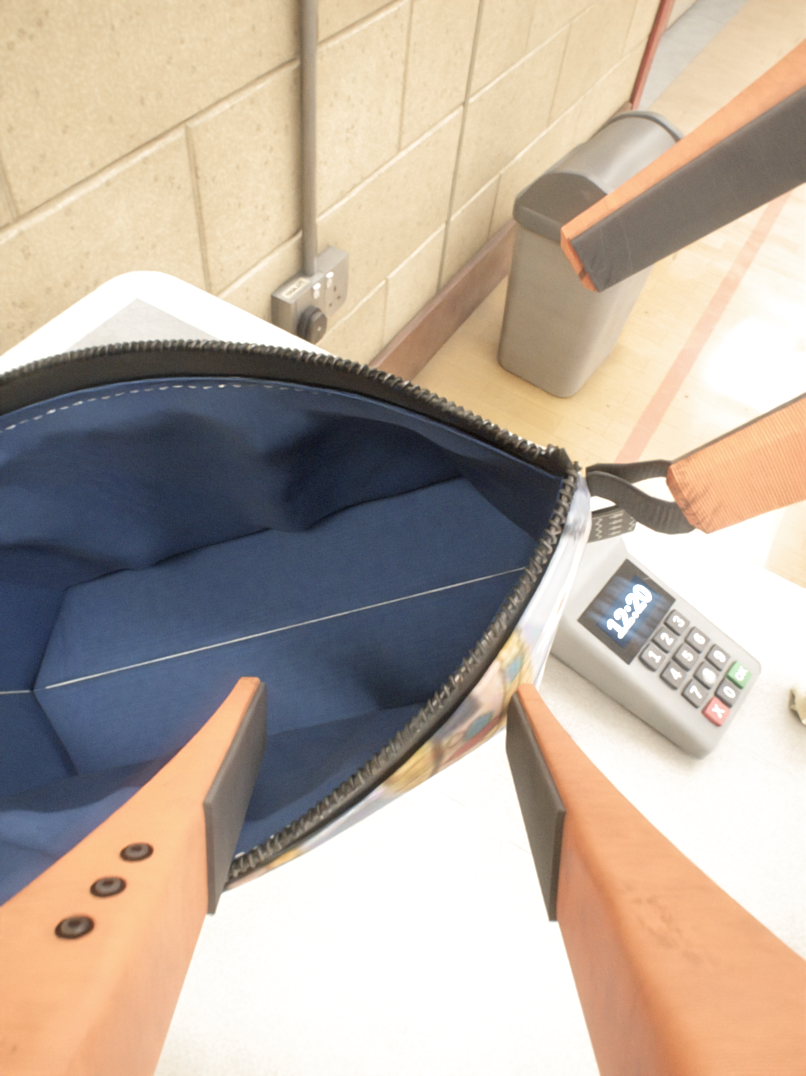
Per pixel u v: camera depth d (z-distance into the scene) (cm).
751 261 210.4
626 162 140.0
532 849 11.6
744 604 55.9
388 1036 39.0
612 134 146.0
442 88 124.3
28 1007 6.4
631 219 13.0
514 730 13.5
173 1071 37.4
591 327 155.6
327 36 92.9
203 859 10.0
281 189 100.0
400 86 112.9
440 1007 39.9
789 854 45.8
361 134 110.1
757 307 198.9
